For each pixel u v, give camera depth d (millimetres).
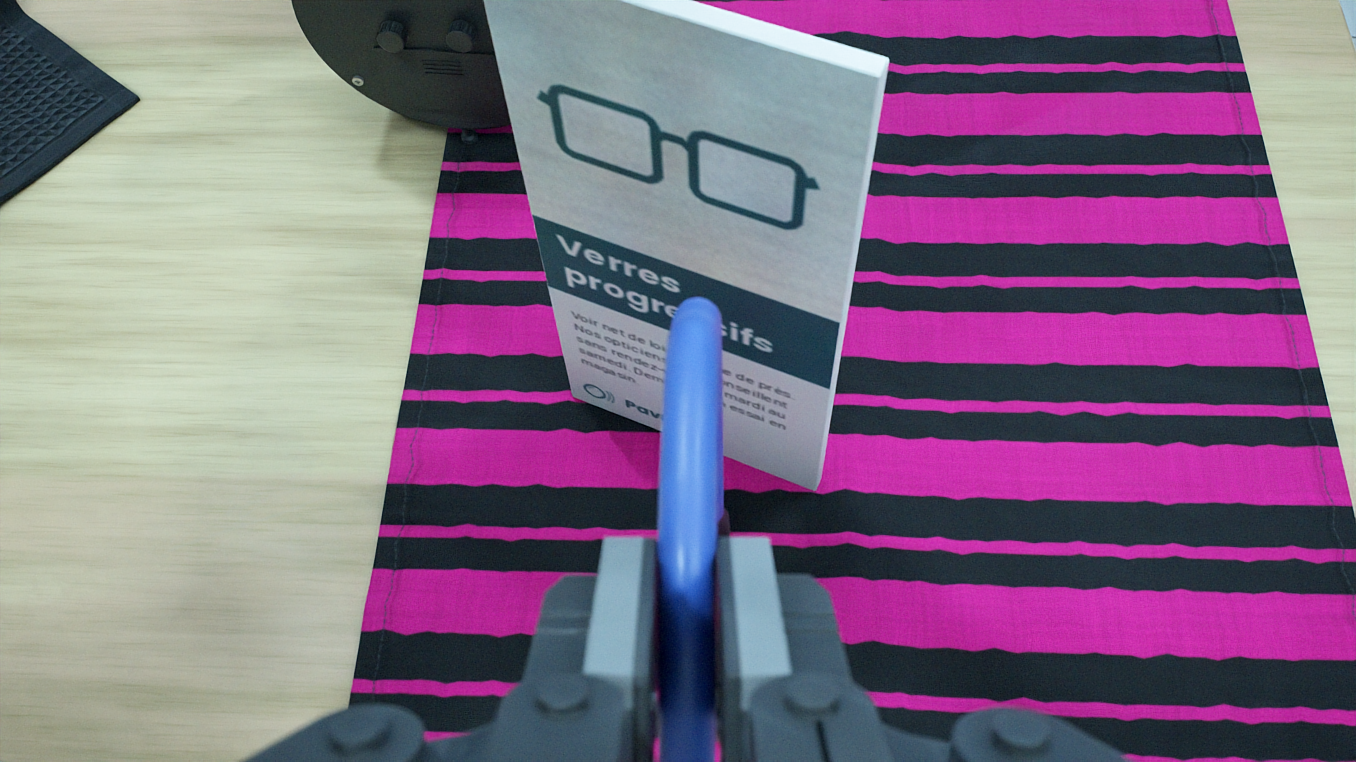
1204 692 400
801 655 135
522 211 513
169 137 544
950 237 496
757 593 140
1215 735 393
